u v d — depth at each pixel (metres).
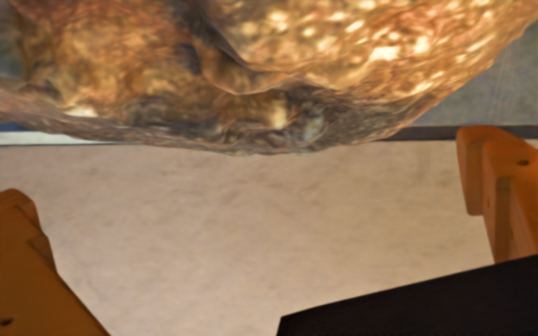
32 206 0.146
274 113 0.150
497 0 0.134
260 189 0.274
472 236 0.255
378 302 0.102
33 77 0.130
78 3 0.128
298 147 0.160
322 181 0.274
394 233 0.259
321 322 0.104
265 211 0.269
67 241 0.270
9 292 0.127
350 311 0.103
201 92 0.144
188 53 0.138
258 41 0.121
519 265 0.097
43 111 0.143
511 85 0.229
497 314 0.094
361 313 0.102
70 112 0.139
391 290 0.103
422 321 0.097
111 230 0.270
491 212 0.142
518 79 0.228
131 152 0.289
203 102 0.145
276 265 0.256
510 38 0.152
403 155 0.276
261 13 0.118
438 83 0.153
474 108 0.234
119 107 0.140
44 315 0.122
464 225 0.258
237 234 0.264
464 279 0.099
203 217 0.270
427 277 0.248
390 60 0.136
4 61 0.124
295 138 0.157
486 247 0.252
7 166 0.291
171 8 0.131
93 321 0.120
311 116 0.154
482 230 0.256
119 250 0.265
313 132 0.156
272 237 0.262
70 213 0.276
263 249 0.260
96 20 0.132
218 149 0.168
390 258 0.254
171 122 0.145
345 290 0.249
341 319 0.103
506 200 0.138
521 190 0.133
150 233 0.268
